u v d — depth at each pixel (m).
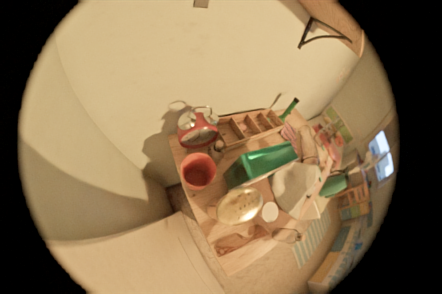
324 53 0.217
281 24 0.129
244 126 0.381
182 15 0.095
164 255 0.163
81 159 0.110
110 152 0.226
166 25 0.102
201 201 0.249
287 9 0.085
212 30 0.134
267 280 0.478
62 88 0.057
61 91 0.056
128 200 0.238
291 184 0.288
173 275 0.126
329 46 0.174
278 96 0.409
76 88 0.091
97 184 0.137
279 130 0.412
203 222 0.223
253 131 0.383
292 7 0.075
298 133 0.448
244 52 0.194
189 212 0.878
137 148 0.323
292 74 0.307
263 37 0.164
